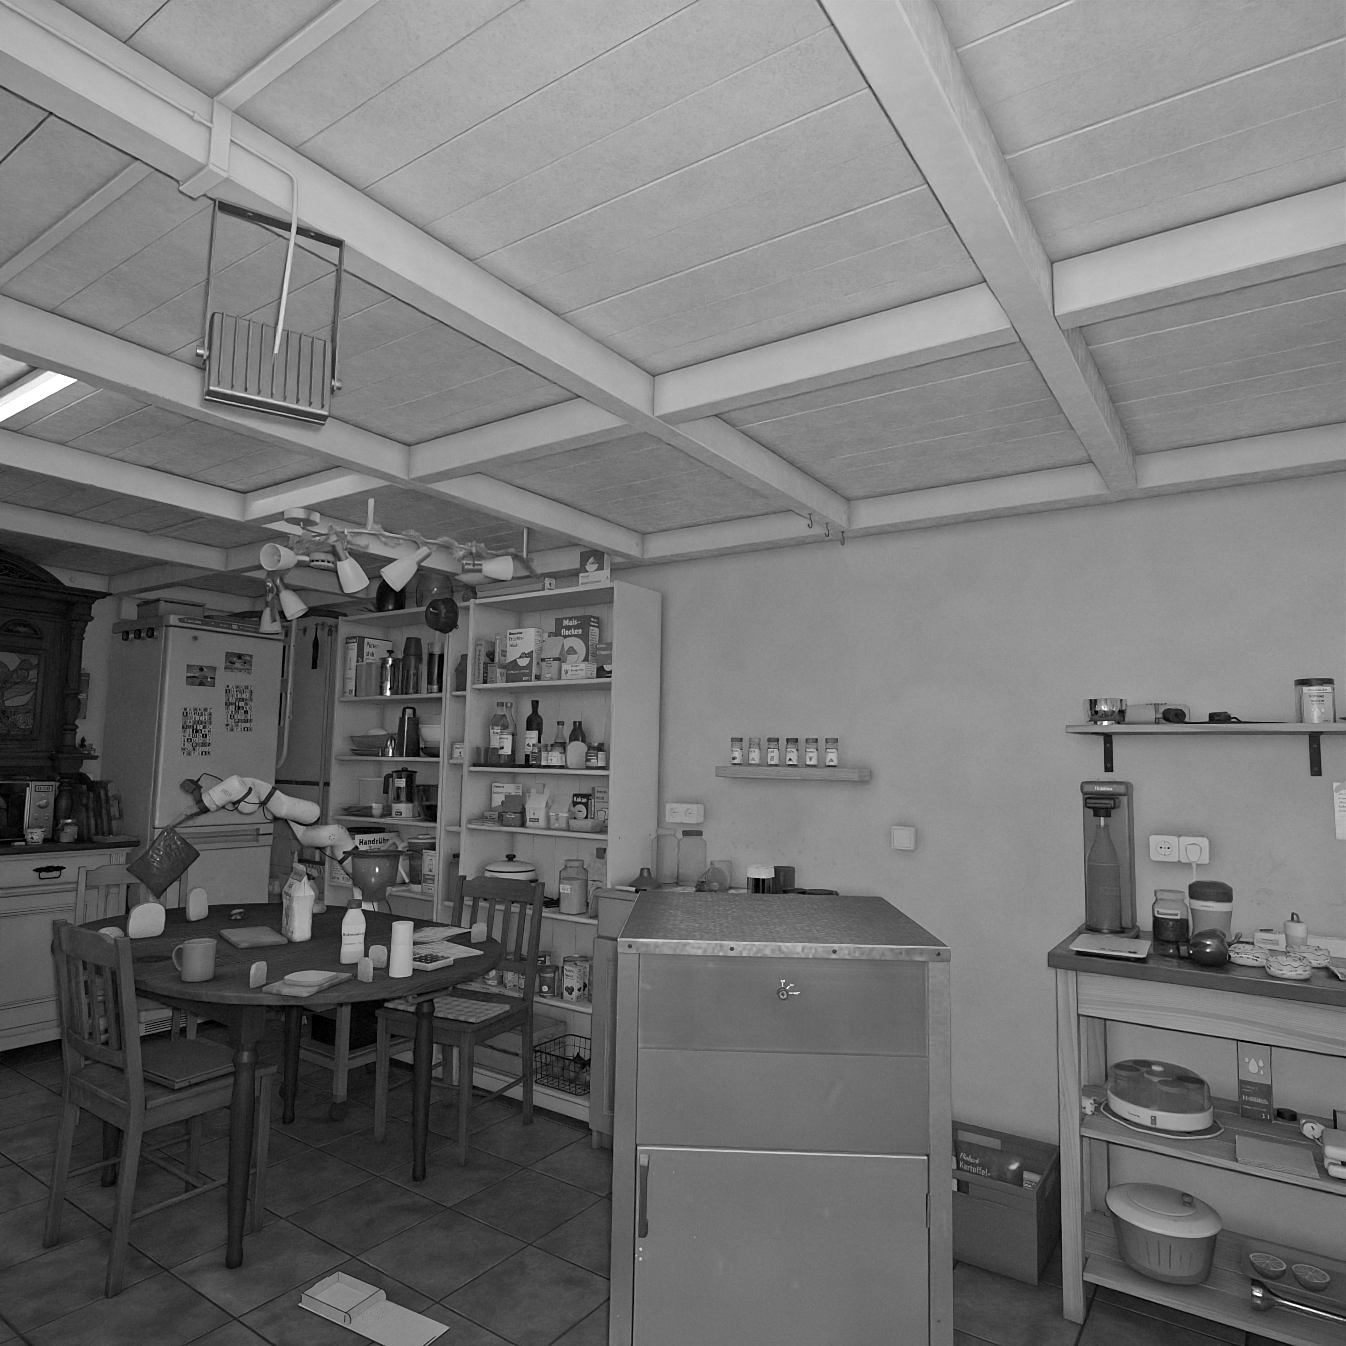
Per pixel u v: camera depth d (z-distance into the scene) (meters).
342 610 4.834
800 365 1.853
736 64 1.145
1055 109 1.212
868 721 3.049
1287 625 2.389
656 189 1.397
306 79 1.180
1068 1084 2.173
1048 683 2.726
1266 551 2.431
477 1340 2.014
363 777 4.401
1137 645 2.594
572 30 1.096
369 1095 3.467
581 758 3.493
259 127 1.272
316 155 1.335
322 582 4.314
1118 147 1.279
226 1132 3.096
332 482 2.782
